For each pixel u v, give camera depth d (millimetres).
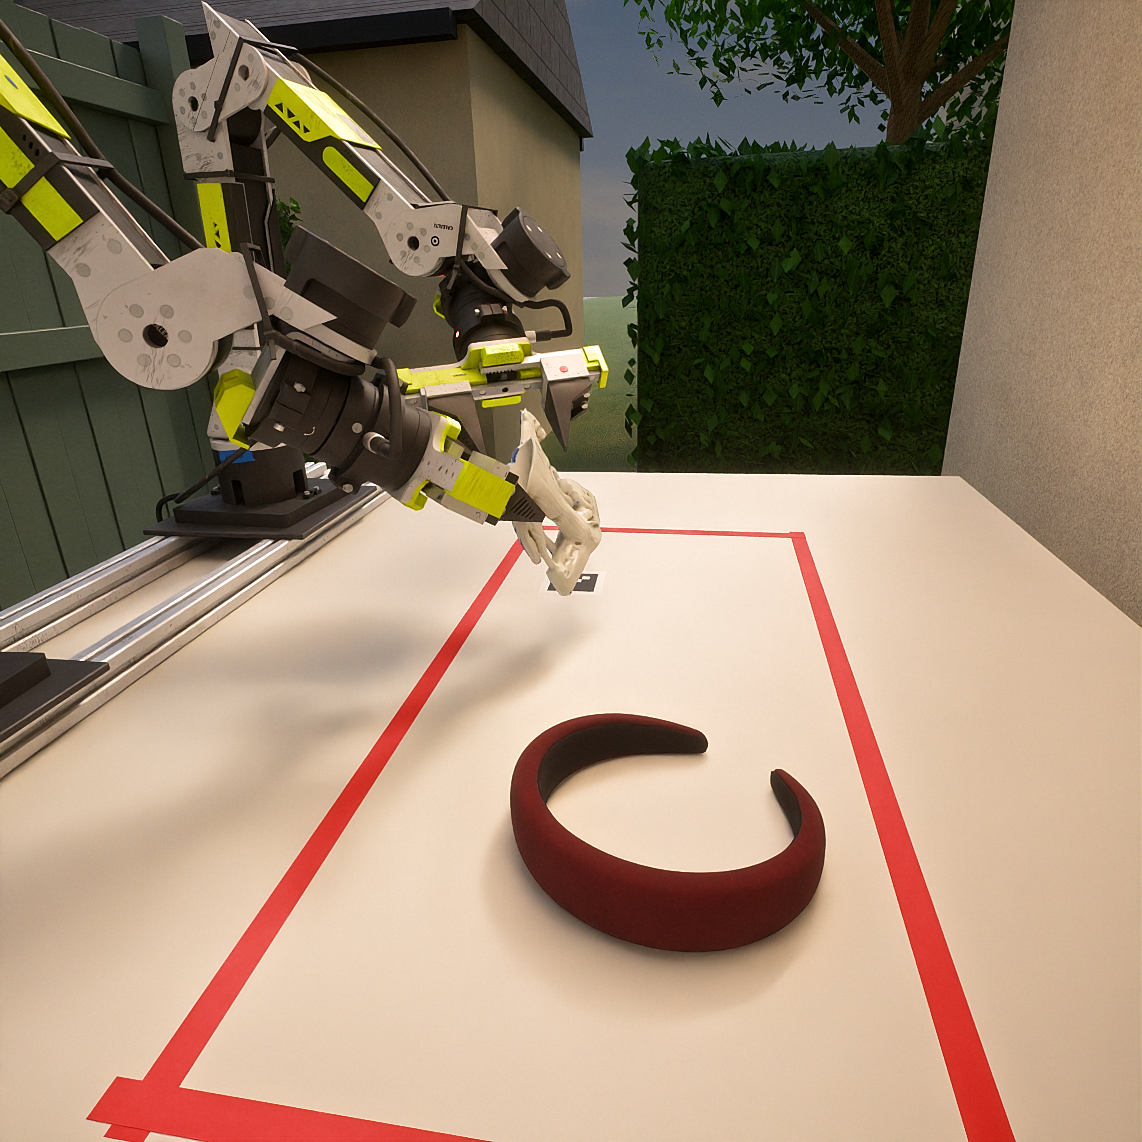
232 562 709
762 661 558
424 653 588
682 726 448
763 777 431
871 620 615
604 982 311
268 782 443
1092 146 893
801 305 2877
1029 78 1083
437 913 347
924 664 545
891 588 673
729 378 3026
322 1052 287
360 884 366
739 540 805
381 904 353
